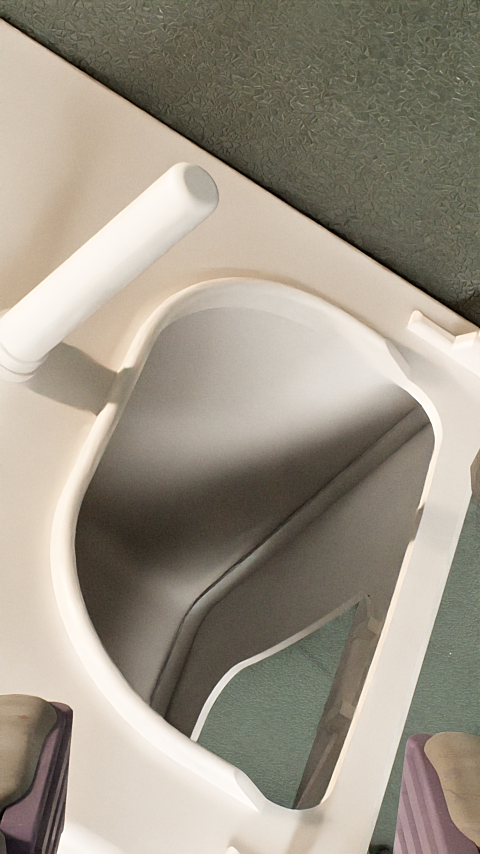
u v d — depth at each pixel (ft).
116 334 1.096
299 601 1.293
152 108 1.204
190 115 1.201
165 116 1.206
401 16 1.129
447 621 1.438
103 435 1.044
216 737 1.576
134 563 1.433
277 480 1.355
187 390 1.322
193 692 1.365
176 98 1.196
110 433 1.048
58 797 0.817
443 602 1.427
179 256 1.147
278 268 1.180
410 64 1.148
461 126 1.168
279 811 0.994
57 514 1.014
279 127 1.194
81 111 1.166
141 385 1.328
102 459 1.379
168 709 1.389
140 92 1.198
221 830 0.973
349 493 1.333
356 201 1.217
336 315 1.170
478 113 1.160
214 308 1.273
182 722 1.348
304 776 1.125
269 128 1.196
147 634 1.421
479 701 1.487
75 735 0.961
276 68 1.168
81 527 1.422
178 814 0.966
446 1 1.117
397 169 1.196
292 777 1.589
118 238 0.975
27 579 0.991
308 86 1.171
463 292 1.246
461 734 0.844
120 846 0.943
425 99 1.161
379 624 1.155
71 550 0.999
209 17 1.155
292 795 1.604
